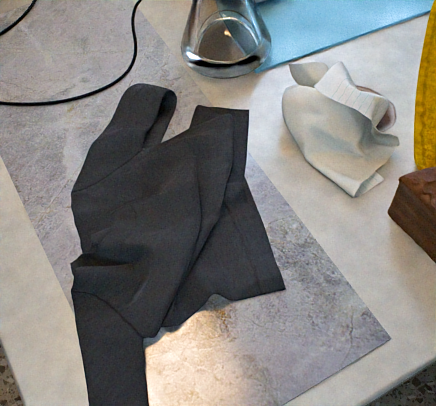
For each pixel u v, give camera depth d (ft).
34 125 2.182
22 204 1.999
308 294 1.783
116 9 2.532
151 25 2.470
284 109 2.037
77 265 1.847
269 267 1.806
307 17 2.464
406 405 3.994
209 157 2.005
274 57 2.338
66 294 1.803
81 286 1.743
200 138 2.006
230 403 1.612
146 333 1.678
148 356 1.690
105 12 2.523
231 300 1.764
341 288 1.791
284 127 2.156
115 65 2.344
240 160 2.049
